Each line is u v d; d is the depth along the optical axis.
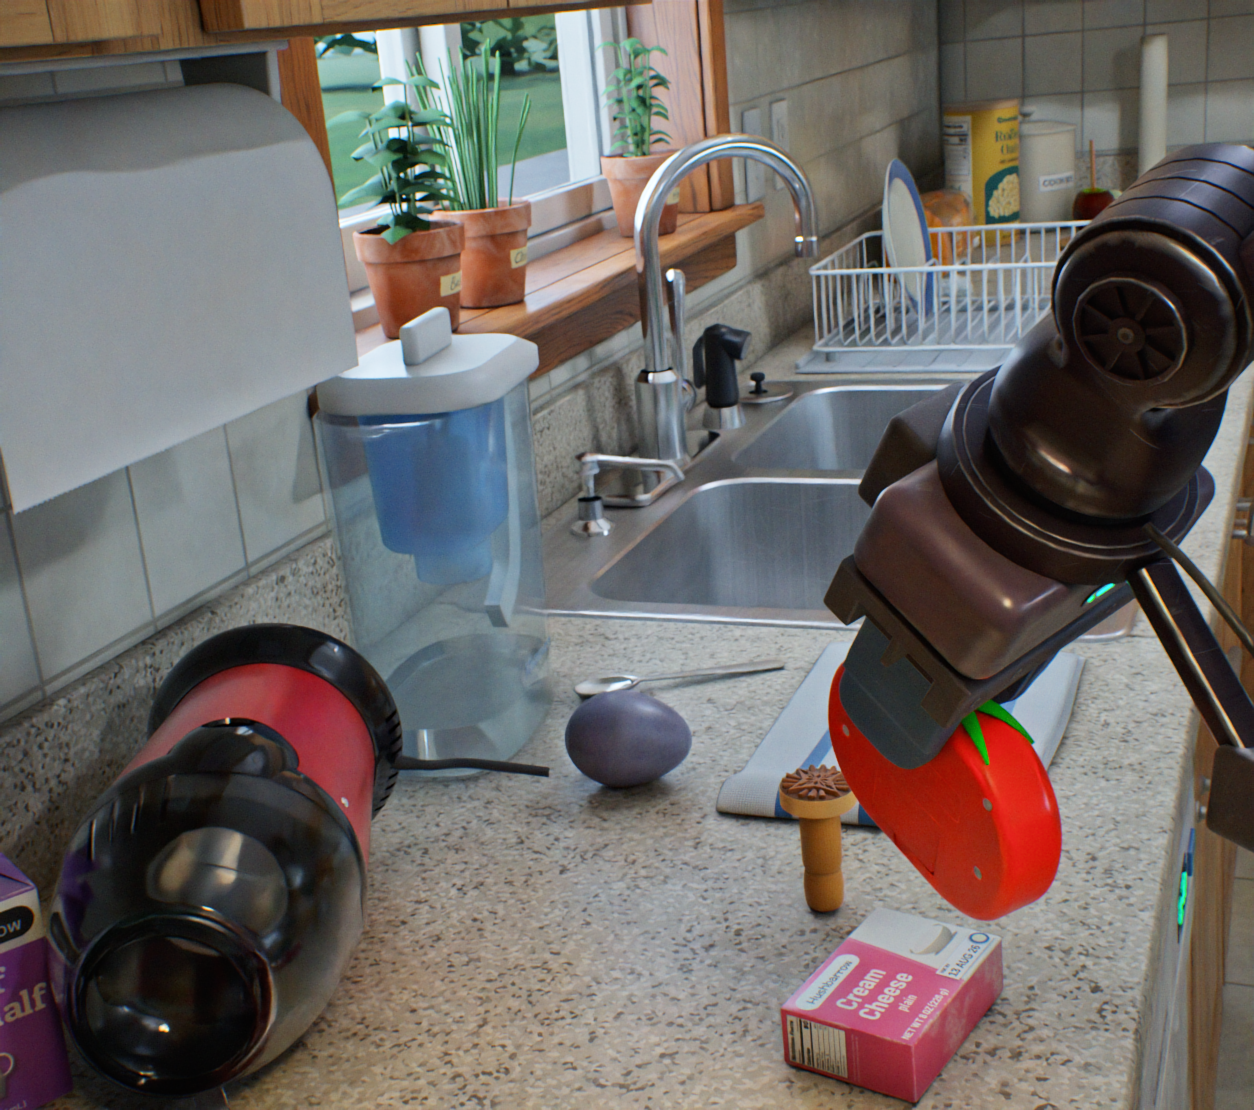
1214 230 0.395
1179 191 0.405
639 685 1.239
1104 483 0.443
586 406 1.752
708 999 0.847
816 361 2.225
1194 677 0.450
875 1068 0.762
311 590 1.277
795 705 1.169
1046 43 3.289
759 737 1.135
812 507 1.715
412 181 1.457
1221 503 1.528
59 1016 0.813
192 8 0.660
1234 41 3.179
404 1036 0.840
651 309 1.724
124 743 1.083
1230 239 0.395
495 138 1.552
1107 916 0.891
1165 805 1.000
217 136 0.844
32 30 0.551
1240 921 2.618
